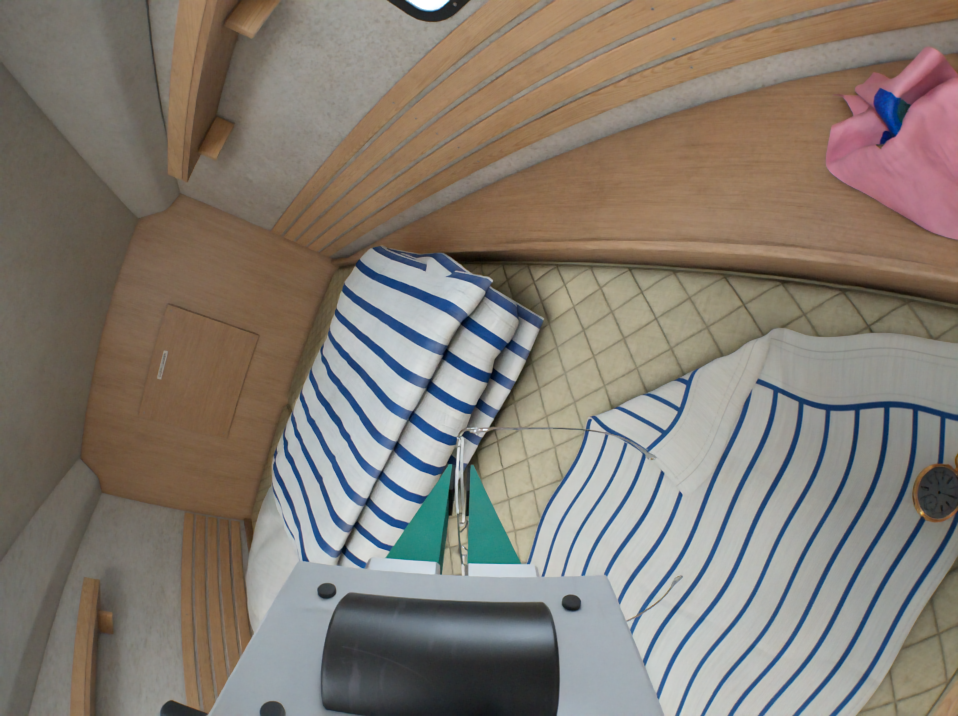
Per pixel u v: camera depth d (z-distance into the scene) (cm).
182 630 107.0
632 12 38.9
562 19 43.2
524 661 7.8
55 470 99.4
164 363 133.6
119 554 113.2
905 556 20.8
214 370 146.4
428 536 16.7
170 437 142.3
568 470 51.0
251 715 6.6
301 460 72.1
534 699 7.3
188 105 53.4
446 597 11.6
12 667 48.9
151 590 111.6
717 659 30.3
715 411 38.7
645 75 48.7
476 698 7.3
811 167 36.1
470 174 88.1
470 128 71.6
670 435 42.0
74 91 45.2
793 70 37.3
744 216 42.5
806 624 25.2
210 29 36.6
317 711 7.1
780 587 28.7
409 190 100.3
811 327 33.5
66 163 61.7
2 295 55.2
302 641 9.2
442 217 102.6
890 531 22.6
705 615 33.0
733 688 27.6
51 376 87.7
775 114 40.5
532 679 7.5
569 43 47.1
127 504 133.0
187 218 125.2
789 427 32.6
